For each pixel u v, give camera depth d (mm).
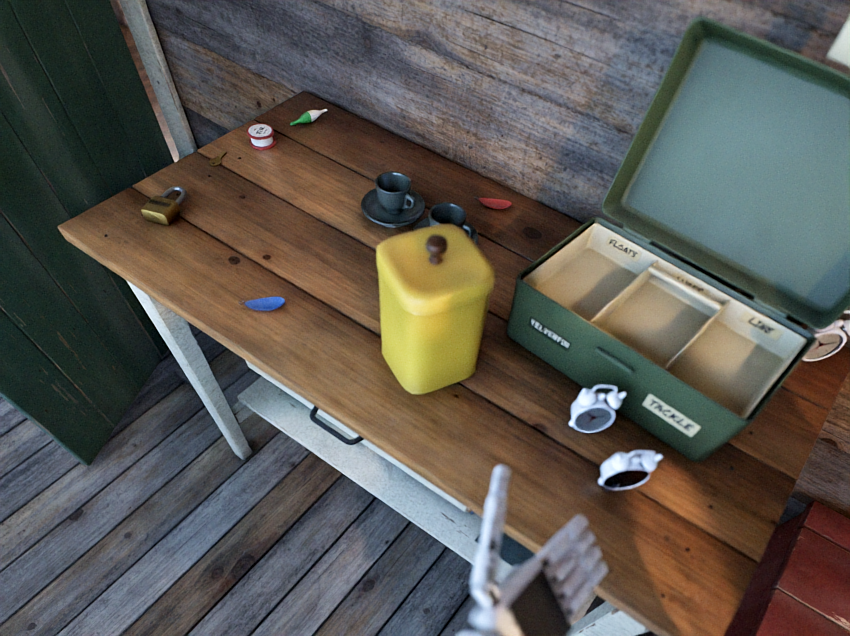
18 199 1054
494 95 823
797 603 876
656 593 570
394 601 1310
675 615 559
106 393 1426
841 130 555
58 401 1275
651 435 670
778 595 881
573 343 653
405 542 1386
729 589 576
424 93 892
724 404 616
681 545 598
